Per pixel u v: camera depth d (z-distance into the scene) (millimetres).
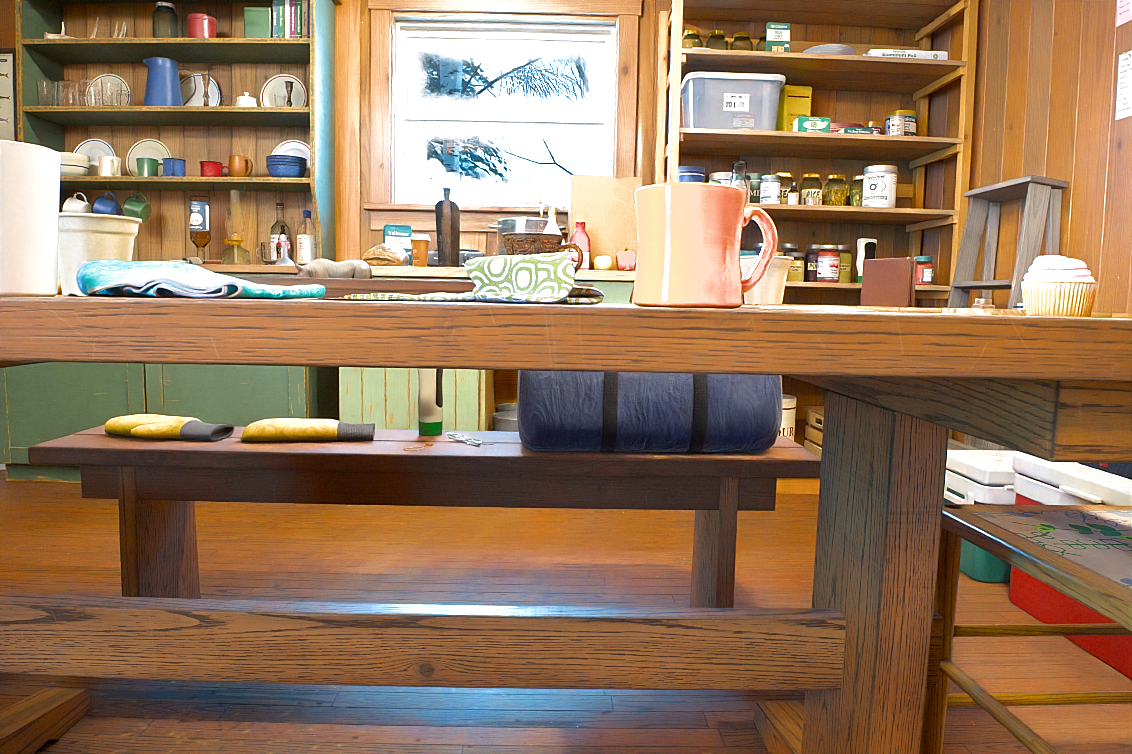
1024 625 1172
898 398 815
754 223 3303
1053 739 1292
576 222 2950
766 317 477
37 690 1384
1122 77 2105
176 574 1689
